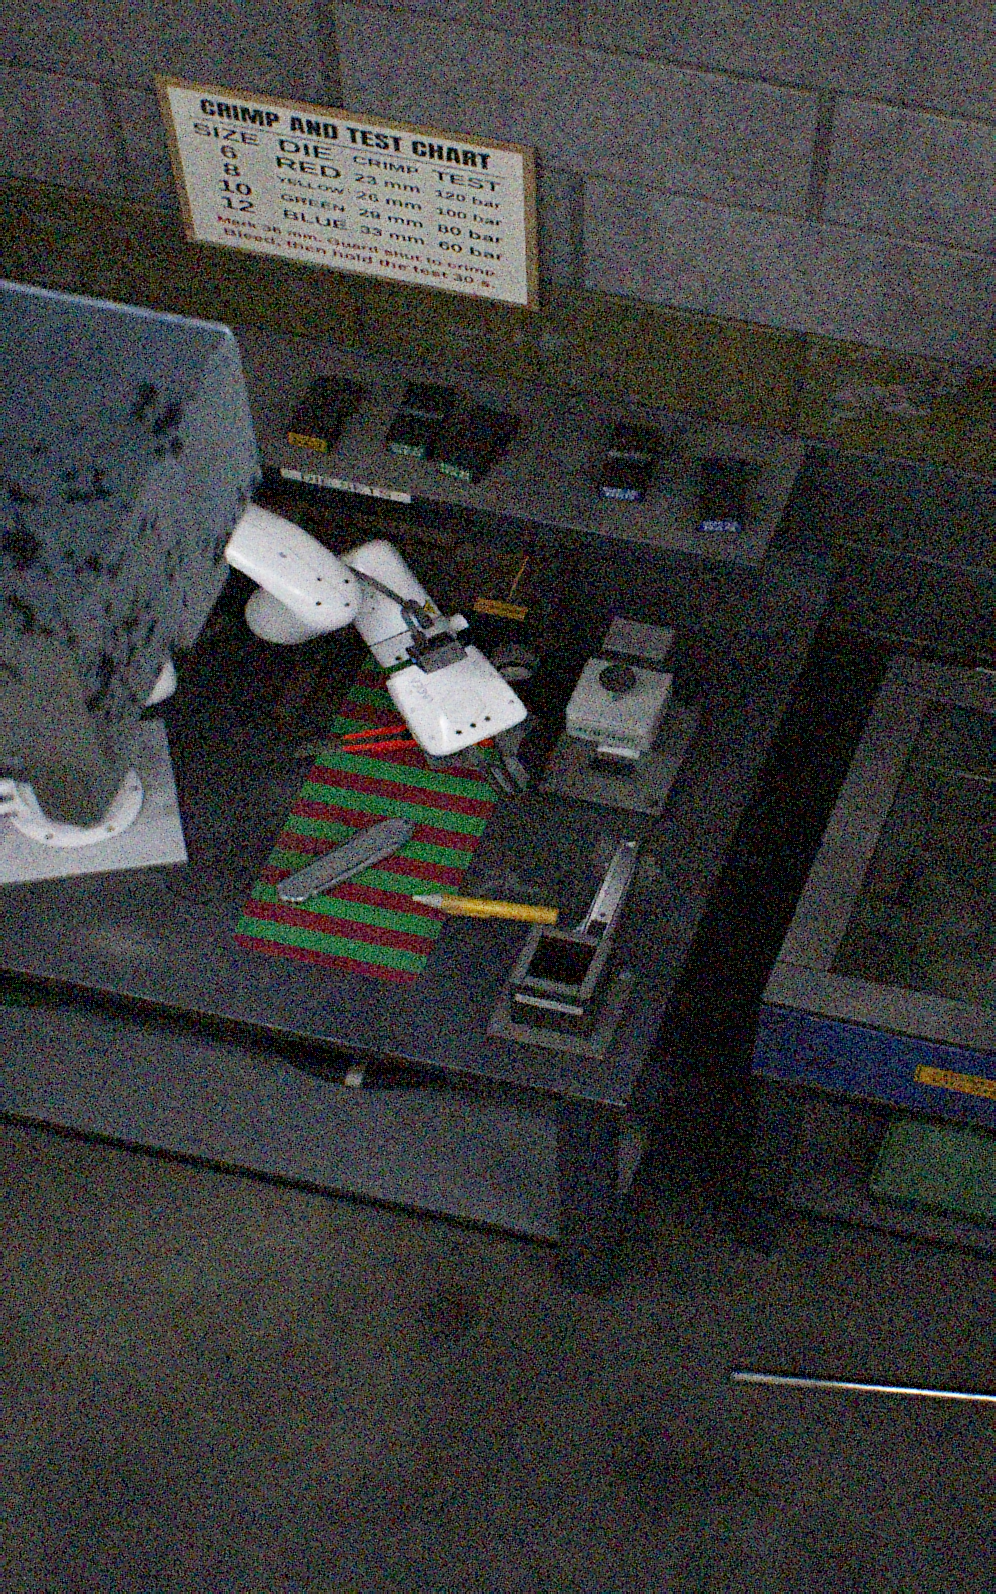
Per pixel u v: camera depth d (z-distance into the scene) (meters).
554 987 3.221
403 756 3.492
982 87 2.771
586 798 3.446
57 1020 4.052
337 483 3.330
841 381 3.240
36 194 3.281
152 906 3.401
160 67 3.030
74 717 0.837
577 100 2.922
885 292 3.081
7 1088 4.005
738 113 2.883
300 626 3.269
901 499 3.419
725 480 3.294
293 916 3.394
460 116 2.986
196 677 3.541
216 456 0.865
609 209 3.065
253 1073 4.020
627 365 3.308
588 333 3.271
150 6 2.947
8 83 3.114
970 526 3.435
